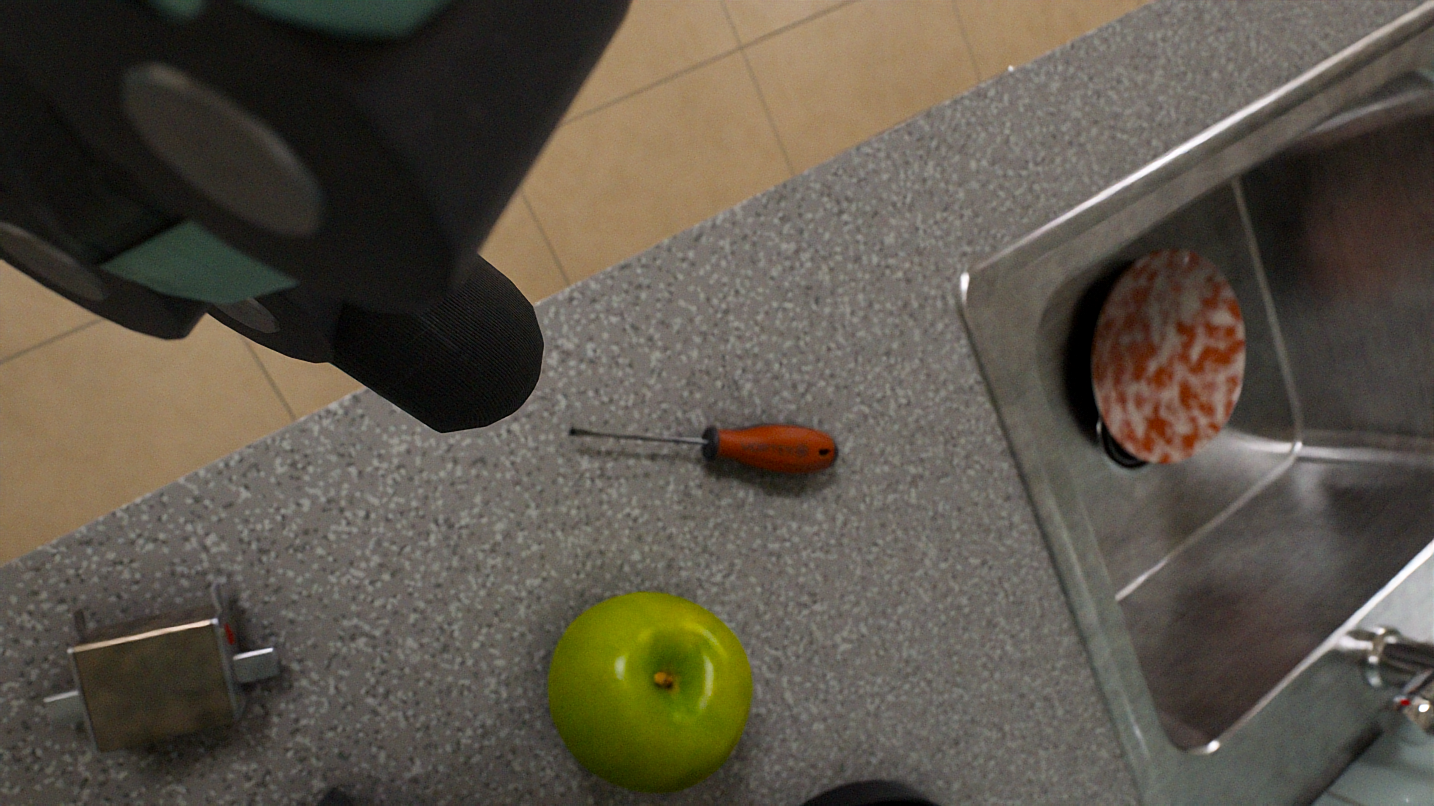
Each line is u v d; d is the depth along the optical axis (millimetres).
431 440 382
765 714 464
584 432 395
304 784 375
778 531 456
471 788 405
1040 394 515
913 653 500
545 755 417
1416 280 724
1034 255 501
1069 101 504
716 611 446
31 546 1067
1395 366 773
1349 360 804
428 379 106
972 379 497
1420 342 746
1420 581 692
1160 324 777
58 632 334
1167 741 591
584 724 342
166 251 54
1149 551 808
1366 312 770
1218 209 799
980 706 524
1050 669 544
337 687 377
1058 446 525
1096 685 562
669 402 424
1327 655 653
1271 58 568
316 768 377
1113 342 753
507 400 113
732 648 362
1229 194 803
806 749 477
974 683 520
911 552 492
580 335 404
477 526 394
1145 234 766
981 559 513
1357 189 726
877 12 1459
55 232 57
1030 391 512
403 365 104
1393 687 690
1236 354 804
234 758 363
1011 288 498
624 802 437
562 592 413
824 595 472
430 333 103
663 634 352
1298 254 793
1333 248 765
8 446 1048
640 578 428
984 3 1543
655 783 347
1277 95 568
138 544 342
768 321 441
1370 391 802
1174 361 789
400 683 387
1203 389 802
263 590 361
